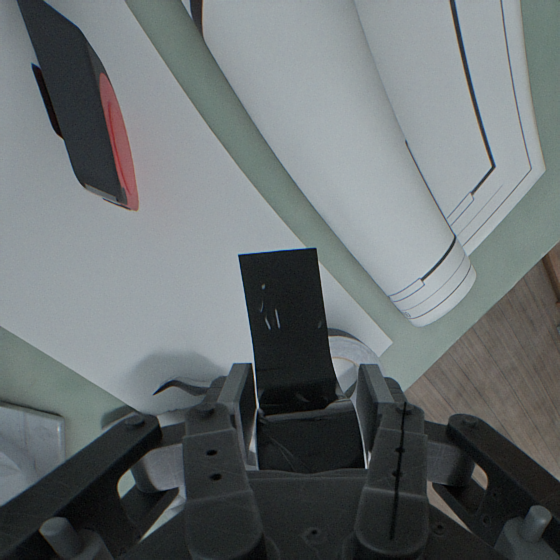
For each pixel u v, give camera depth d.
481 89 0.304
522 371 1.325
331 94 0.236
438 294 0.335
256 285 0.157
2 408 0.346
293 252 0.155
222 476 0.069
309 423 0.130
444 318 0.419
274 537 0.067
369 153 0.257
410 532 0.059
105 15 0.246
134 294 0.325
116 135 0.244
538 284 1.129
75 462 0.078
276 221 0.318
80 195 0.281
